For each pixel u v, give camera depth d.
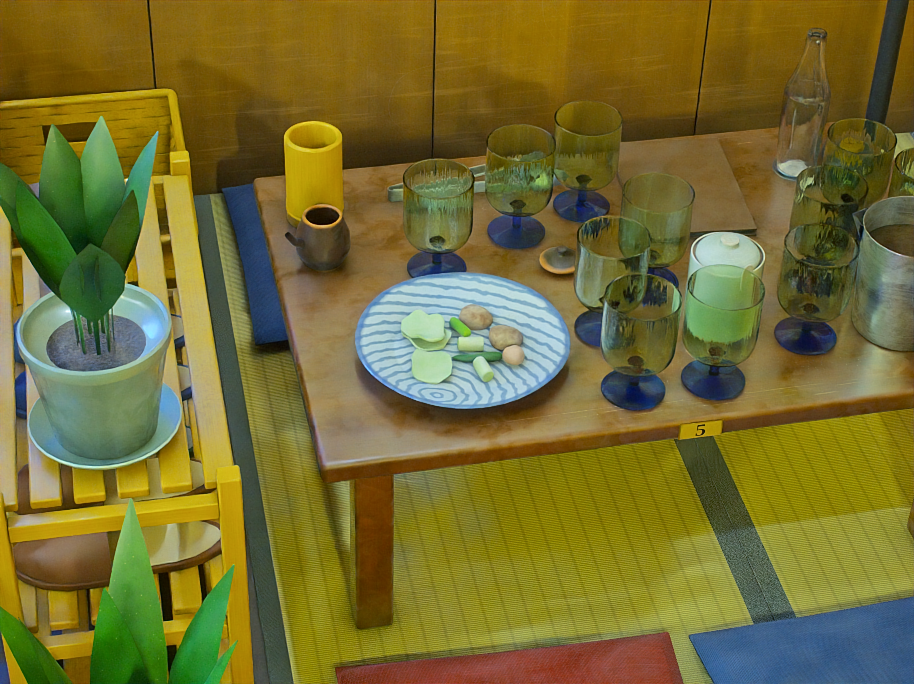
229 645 2.048
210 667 1.779
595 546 2.494
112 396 1.863
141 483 1.917
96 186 1.833
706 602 2.420
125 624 1.804
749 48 3.153
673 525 2.530
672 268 2.428
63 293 1.805
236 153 3.082
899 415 2.720
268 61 2.987
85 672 2.188
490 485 2.582
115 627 1.798
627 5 3.054
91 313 1.851
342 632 2.363
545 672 2.256
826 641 2.306
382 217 2.501
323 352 2.275
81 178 1.839
